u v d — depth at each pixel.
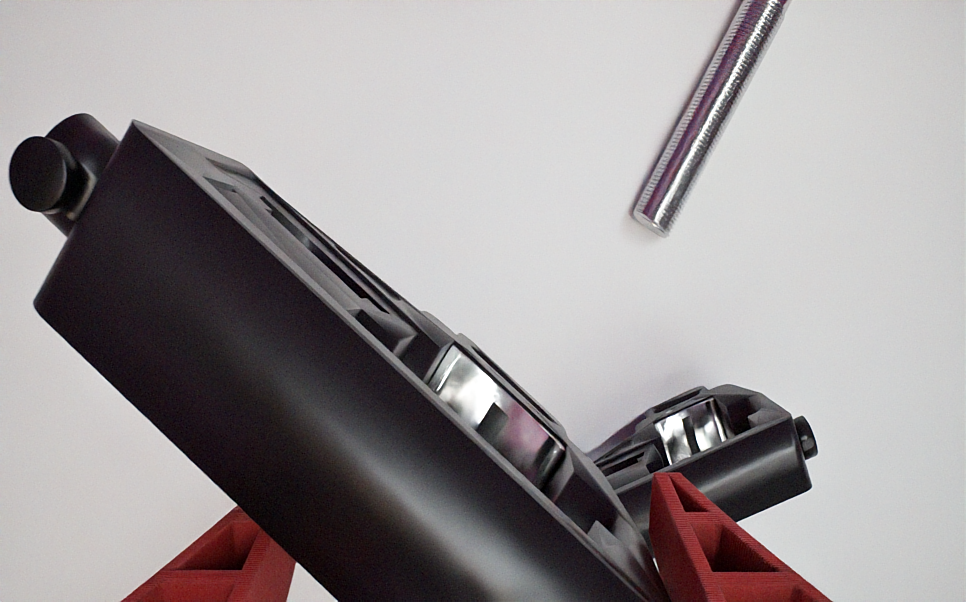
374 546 0.087
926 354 0.338
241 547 0.104
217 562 0.101
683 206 0.319
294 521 0.088
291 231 0.118
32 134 0.322
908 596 0.345
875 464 0.340
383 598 0.087
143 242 0.089
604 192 0.330
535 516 0.085
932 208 0.334
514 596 0.086
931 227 0.334
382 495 0.087
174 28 0.320
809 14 0.327
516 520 0.086
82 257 0.089
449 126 0.326
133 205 0.089
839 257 0.334
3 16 0.318
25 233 0.324
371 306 0.110
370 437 0.087
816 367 0.337
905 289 0.336
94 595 0.335
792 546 0.342
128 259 0.089
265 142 0.324
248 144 0.324
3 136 0.321
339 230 0.328
